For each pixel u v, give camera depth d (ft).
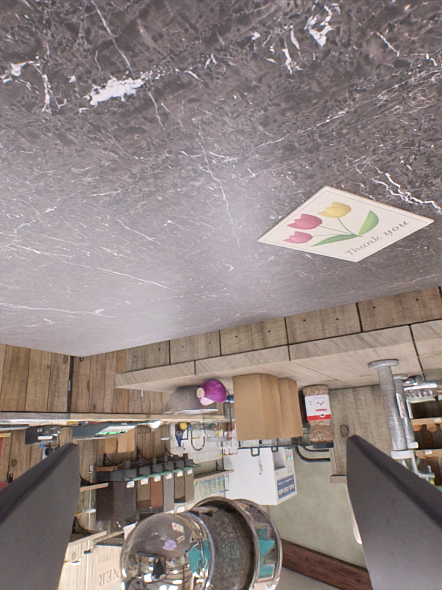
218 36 0.657
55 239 1.260
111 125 0.824
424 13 0.644
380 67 0.736
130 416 8.264
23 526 0.207
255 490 14.497
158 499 10.189
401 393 3.736
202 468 14.019
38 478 0.230
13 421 6.228
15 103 0.755
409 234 1.405
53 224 1.175
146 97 0.763
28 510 0.212
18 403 6.121
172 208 1.138
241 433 2.971
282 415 3.365
